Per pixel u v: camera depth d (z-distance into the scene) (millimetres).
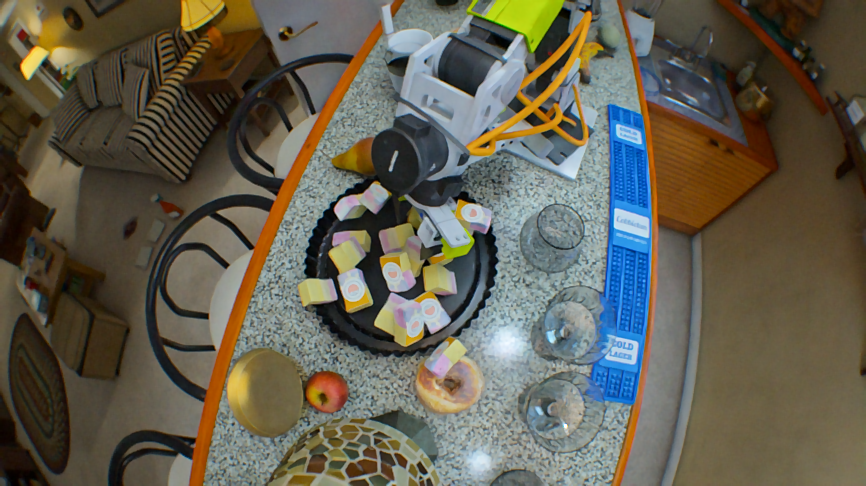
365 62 708
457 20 745
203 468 446
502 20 251
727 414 944
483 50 255
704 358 1241
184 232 691
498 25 256
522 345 485
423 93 282
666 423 1288
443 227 374
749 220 1064
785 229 809
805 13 374
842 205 479
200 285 1720
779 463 545
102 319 1411
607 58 673
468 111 266
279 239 574
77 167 2350
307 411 468
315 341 511
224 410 483
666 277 1522
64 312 1300
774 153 864
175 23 1617
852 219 430
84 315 1293
